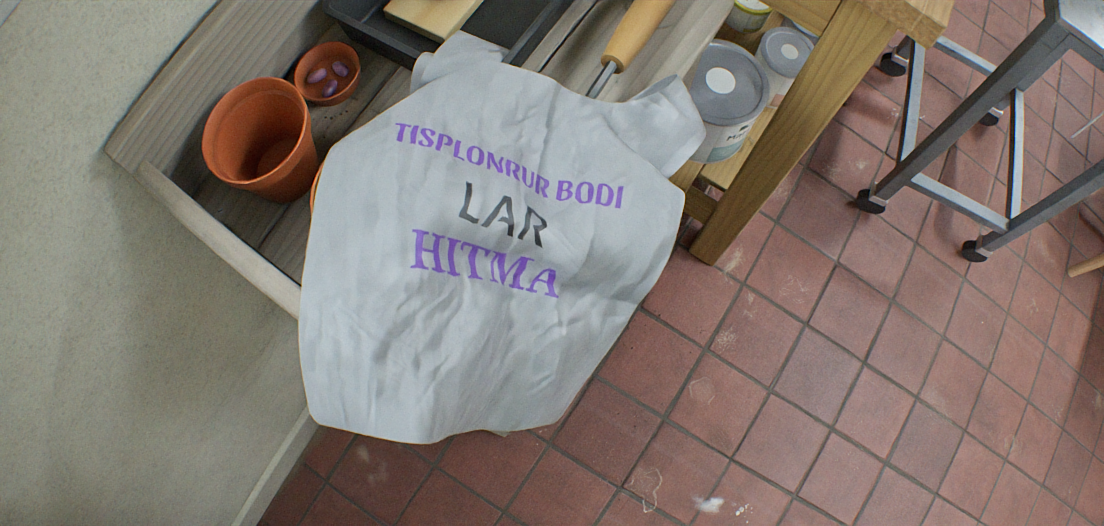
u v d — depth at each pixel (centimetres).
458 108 47.4
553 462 124.1
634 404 127.4
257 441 103.3
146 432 68.8
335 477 121.8
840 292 134.5
